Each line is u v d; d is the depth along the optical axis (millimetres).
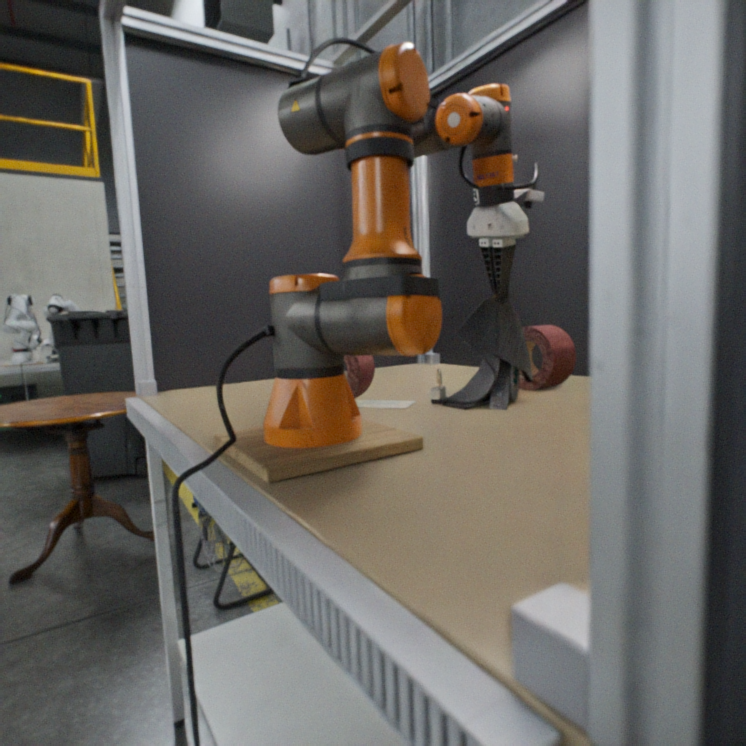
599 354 174
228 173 1350
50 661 1634
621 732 181
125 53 1198
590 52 1146
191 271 1316
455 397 920
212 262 1343
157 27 1196
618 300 166
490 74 1398
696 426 150
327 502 459
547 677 211
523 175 1336
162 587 1293
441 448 628
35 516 2919
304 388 601
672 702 164
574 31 1174
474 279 1527
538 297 1333
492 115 702
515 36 1279
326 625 321
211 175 1326
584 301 1219
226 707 1111
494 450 609
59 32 10453
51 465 4009
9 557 2401
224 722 1069
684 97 144
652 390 169
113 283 6509
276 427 604
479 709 216
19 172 5452
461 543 366
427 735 239
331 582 325
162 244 1273
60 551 2443
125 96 1170
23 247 5519
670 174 149
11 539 2609
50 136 12375
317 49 652
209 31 1260
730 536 146
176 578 2136
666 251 152
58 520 2322
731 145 135
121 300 9352
